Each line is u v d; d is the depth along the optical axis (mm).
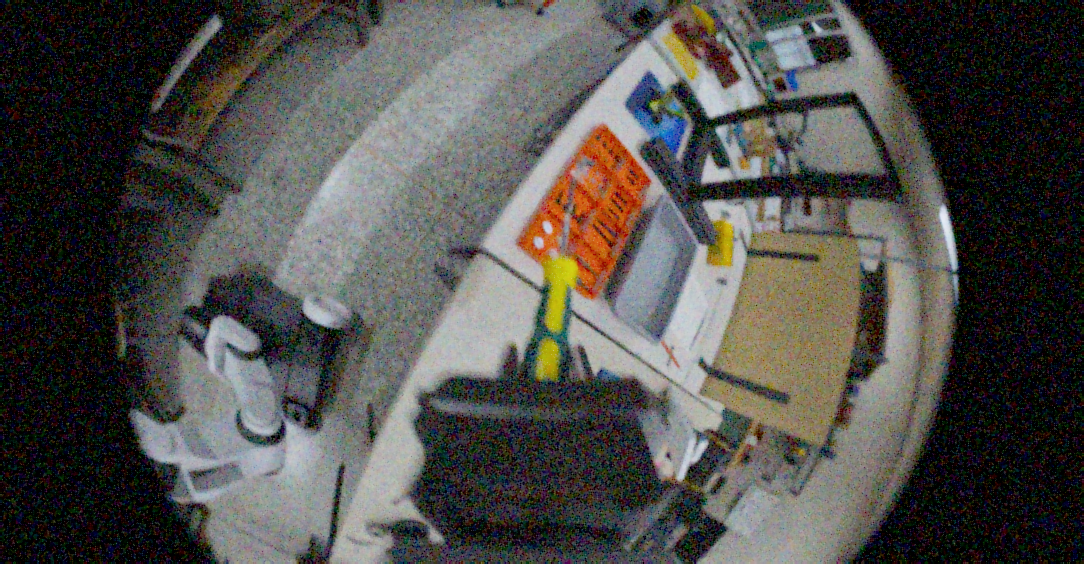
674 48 411
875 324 753
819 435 273
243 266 573
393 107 779
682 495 467
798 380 404
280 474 641
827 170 1495
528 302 312
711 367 662
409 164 864
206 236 436
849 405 758
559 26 1026
